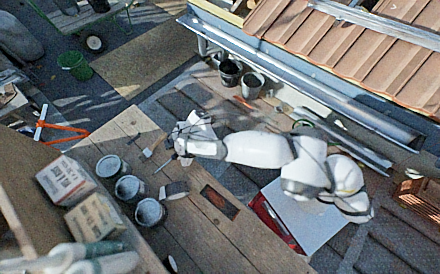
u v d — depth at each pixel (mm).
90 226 508
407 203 1561
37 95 2286
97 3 2394
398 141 1230
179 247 755
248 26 1494
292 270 714
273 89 2190
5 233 533
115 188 758
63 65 2277
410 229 1535
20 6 3256
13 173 539
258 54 1613
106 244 462
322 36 1303
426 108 1055
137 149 972
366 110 1291
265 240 763
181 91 2292
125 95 2260
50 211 531
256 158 507
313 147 488
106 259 400
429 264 1426
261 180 1738
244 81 2174
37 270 382
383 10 1236
